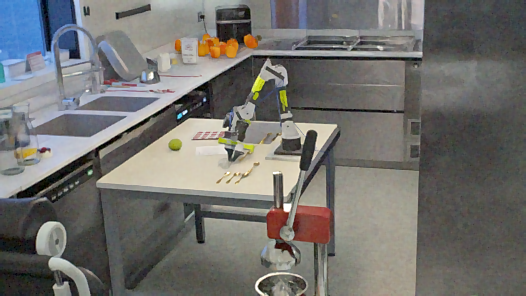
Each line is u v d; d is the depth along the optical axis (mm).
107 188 3097
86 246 3243
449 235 2794
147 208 3795
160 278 3846
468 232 2767
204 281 3793
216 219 4599
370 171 5372
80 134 3786
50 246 1728
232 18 5702
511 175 2648
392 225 4397
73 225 3127
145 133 3726
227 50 5156
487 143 2638
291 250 1547
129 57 4530
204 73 4676
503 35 2504
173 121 4067
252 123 3910
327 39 5828
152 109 3775
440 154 2705
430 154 2716
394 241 4175
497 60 2537
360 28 5804
